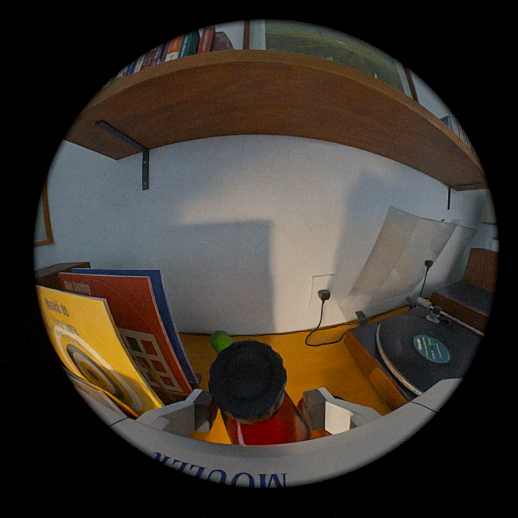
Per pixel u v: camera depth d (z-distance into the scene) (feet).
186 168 0.998
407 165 1.086
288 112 0.700
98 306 0.276
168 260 1.180
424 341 0.666
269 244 1.219
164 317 0.648
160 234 1.114
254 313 1.384
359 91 0.433
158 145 0.881
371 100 0.467
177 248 1.161
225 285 1.283
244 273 1.267
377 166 1.097
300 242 1.236
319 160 1.065
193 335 1.360
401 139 0.716
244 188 1.087
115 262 1.128
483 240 1.649
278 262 1.266
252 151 1.013
